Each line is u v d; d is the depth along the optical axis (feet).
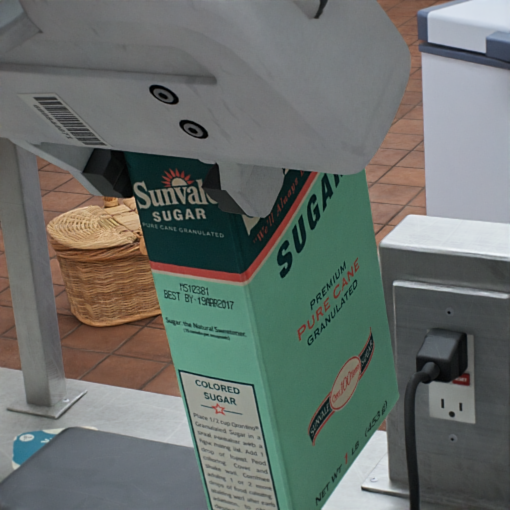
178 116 1.252
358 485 3.552
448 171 8.815
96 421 3.957
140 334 11.579
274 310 1.596
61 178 15.353
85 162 1.539
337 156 1.196
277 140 1.215
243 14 1.079
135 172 1.536
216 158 1.299
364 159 1.199
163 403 4.026
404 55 1.216
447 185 8.856
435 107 8.748
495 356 3.264
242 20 1.080
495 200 8.571
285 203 1.587
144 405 4.023
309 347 1.667
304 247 1.631
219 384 1.645
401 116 16.516
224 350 1.612
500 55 8.060
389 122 1.208
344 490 3.536
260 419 1.644
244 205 1.442
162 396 4.065
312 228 1.643
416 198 14.000
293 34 1.107
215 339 1.610
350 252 1.735
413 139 15.703
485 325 3.247
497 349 3.255
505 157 8.409
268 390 1.618
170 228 1.556
